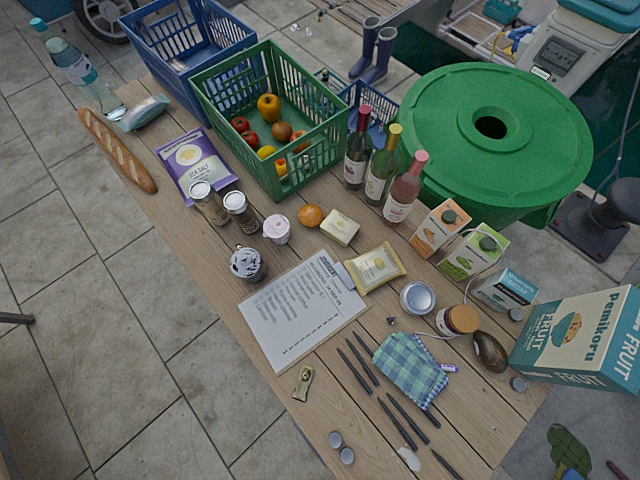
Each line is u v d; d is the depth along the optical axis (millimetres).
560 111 1031
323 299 778
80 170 2010
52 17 2205
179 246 852
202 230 871
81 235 1809
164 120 1053
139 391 1452
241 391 1446
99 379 1477
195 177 879
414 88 1089
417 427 654
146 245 1774
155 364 1501
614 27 1054
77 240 1795
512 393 686
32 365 1509
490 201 889
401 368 684
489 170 935
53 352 1533
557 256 1705
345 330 749
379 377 704
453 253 705
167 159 914
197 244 853
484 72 1118
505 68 1125
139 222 1839
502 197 893
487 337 692
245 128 974
